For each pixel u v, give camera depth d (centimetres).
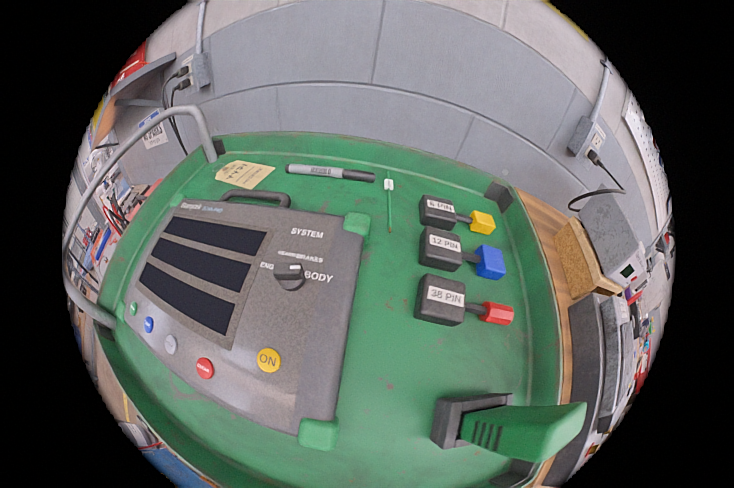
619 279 11.2
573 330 15.4
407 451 9.3
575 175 25.8
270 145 28.5
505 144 29.2
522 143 27.4
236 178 25.1
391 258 20.0
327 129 35.6
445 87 24.0
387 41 18.6
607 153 14.6
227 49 16.1
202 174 25.7
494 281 19.8
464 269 20.3
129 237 12.7
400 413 11.6
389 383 13.1
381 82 25.8
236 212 17.7
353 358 14.1
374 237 21.3
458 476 6.8
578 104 12.4
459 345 15.4
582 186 26.6
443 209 22.2
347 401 11.9
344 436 10.0
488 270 18.4
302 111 32.2
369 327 15.8
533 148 27.0
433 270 19.8
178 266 12.9
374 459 8.8
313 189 24.8
